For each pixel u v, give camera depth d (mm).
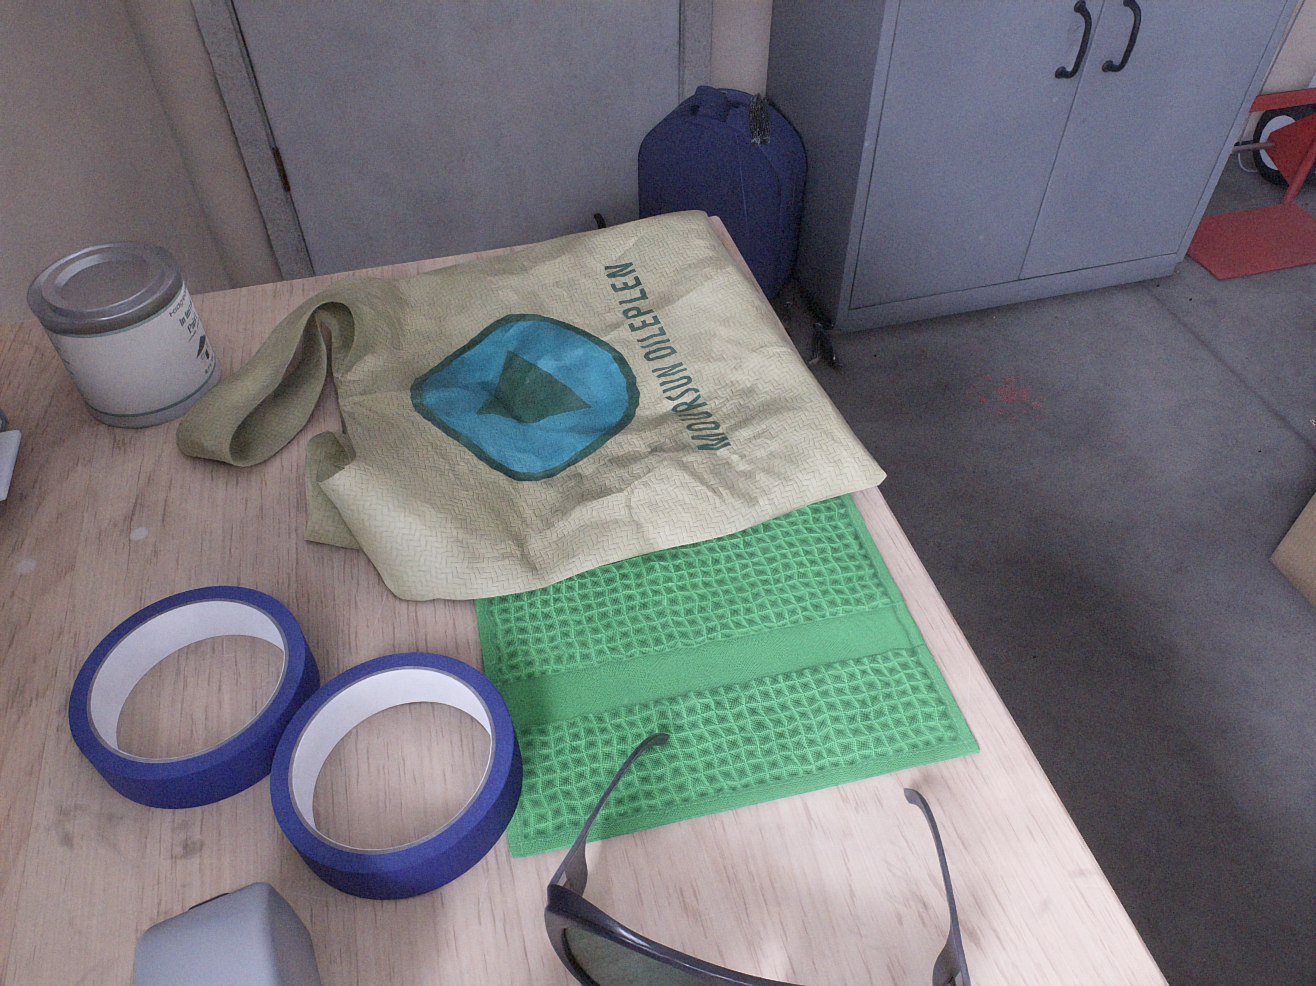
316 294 590
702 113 1842
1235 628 1526
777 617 461
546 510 504
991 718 427
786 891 377
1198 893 1249
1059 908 372
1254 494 1719
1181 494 1719
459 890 378
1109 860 1278
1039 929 367
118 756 389
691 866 384
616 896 376
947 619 463
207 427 520
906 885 378
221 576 483
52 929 368
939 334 2028
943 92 1685
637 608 465
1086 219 1975
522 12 1877
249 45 1792
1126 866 1273
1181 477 1747
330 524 480
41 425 557
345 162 1990
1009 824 395
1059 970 357
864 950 362
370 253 2146
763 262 1985
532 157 2089
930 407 1876
